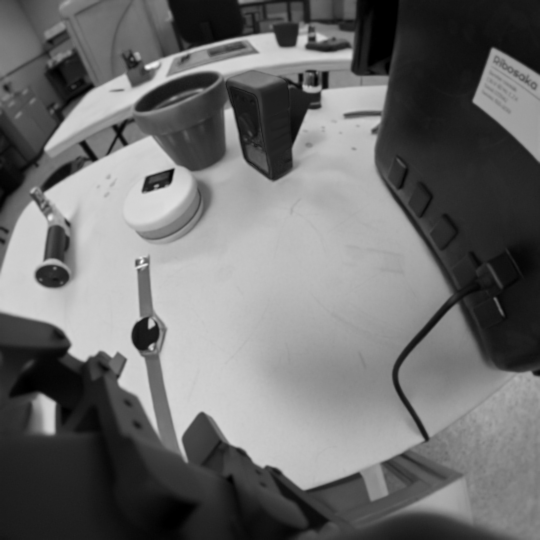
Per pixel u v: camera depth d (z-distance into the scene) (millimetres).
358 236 275
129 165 402
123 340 248
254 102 229
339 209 295
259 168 333
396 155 230
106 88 788
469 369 192
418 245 261
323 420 195
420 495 178
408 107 178
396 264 254
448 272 222
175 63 732
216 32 1240
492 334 160
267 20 2228
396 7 190
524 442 499
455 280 204
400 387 186
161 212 262
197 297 262
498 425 570
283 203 308
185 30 1213
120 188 372
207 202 325
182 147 302
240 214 308
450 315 220
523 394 592
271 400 208
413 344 154
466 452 560
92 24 914
